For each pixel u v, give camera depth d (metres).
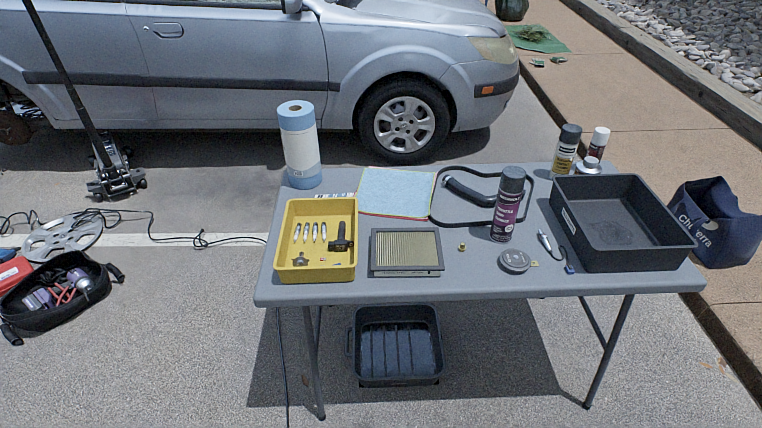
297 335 1.923
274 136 3.291
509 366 1.796
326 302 1.160
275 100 2.631
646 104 3.419
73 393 1.726
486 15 2.871
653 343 1.872
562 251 1.255
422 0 2.797
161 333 1.939
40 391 1.734
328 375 1.774
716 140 2.984
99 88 2.545
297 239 1.308
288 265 1.226
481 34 2.516
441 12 2.725
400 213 1.395
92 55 2.435
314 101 2.647
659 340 1.883
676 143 2.959
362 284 1.174
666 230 1.246
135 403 1.691
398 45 2.477
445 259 1.243
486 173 1.543
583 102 3.458
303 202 1.357
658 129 3.110
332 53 2.483
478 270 1.209
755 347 1.739
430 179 1.534
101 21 2.349
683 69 3.609
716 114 3.264
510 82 2.736
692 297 2.002
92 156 2.952
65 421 1.640
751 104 3.096
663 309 2.010
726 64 3.632
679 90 3.611
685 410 1.647
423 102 2.681
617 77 3.833
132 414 1.658
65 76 2.130
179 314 2.018
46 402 1.698
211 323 1.978
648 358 1.817
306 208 1.370
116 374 1.787
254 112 2.679
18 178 2.894
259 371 1.791
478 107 2.747
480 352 1.848
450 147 3.140
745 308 1.887
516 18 5.088
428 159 3.020
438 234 1.269
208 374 1.783
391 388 1.727
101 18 2.343
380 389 1.725
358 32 2.437
